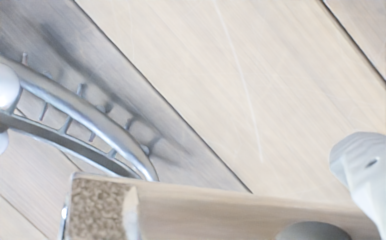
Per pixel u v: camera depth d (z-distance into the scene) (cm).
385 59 12.4
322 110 14.0
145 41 15.0
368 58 12.7
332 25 12.4
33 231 24.7
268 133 15.3
